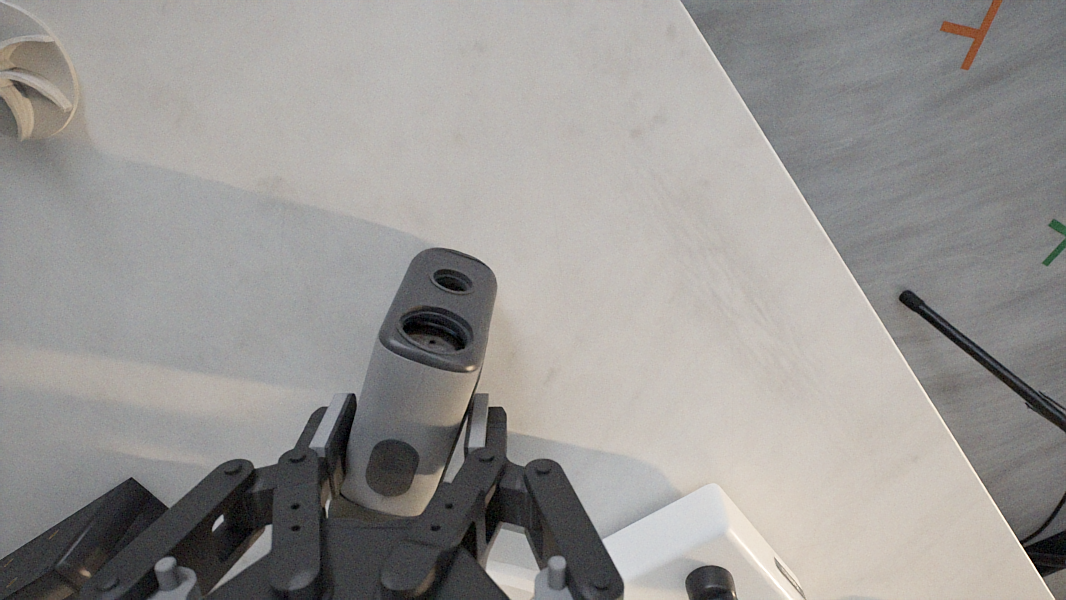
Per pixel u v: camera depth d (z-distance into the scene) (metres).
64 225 0.285
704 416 0.318
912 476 0.330
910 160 1.002
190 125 0.263
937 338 1.138
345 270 0.290
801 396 0.311
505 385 0.314
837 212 1.043
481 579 0.174
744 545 0.308
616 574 0.174
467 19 0.242
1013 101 0.959
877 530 0.347
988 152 0.993
